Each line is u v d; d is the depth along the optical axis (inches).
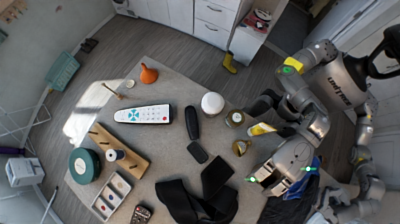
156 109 14.91
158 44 61.91
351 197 28.66
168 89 16.44
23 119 43.51
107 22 69.42
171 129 15.21
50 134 49.77
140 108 14.98
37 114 52.69
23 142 46.16
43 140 48.70
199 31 54.38
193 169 14.10
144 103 15.99
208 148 14.68
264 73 57.93
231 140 14.89
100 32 66.84
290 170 7.77
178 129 15.21
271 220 11.84
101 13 61.13
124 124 15.32
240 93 55.09
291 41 65.24
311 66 10.62
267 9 43.71
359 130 8.79
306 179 12.86
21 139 44.48
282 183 8.36
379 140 32.05
